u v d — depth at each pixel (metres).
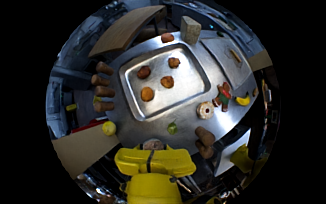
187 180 1.294
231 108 0.249
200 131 0.225
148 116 0.265
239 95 0.241
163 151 0.176
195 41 0.223
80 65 0.541
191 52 0.218
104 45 0.271
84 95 1.396
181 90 0.261
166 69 0.261
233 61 0.229
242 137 0.277
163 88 0.264
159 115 0.231
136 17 0.246
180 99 0.262
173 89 0.262
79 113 1.459
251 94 0.228
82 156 0.077
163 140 0.275
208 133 0.182
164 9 0.268
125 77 0.269
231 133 1.172
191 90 0.258
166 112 0.229
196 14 0.356
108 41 0.268
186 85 0.259
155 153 0.166
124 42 0.261
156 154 0.162
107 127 0.215
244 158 0.165
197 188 1.297
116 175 0.444
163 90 0.265
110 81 0.280
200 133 0.213
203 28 0.575
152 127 0.275
